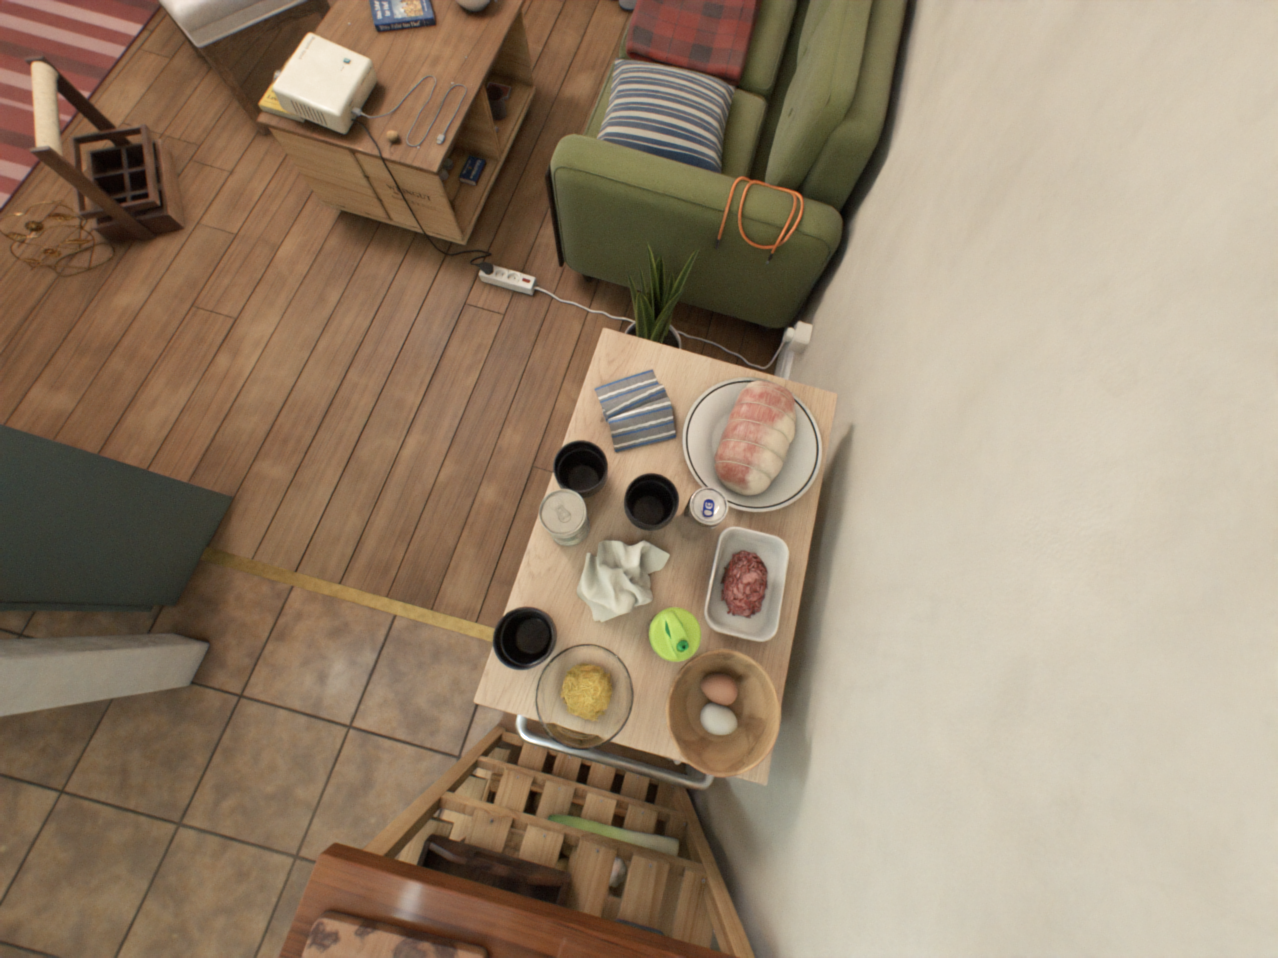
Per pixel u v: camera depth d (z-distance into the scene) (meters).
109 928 1.369
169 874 1.410
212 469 1.717
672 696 0.776
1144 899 0.317
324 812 1.476
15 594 1.168
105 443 1.716
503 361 1.907
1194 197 0.419
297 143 1.677
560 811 1.202
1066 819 0.378
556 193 1.569
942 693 0.550
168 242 1.934
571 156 1.455
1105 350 0.464
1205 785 0.302
